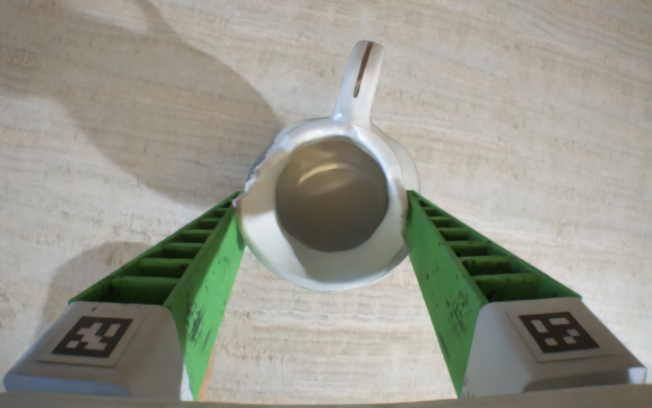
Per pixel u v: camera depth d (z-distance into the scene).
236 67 0.256
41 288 0.240
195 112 0.253
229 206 0.147
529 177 0.293
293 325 0.269
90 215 0.245
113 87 0.244
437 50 0.277
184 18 0.249
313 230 0.230
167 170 0.252
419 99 0.277
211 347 0.104
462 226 0.122
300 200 0.232
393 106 0.274
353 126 0.141
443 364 0.288
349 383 0.277
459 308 0.092
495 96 0.286
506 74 0.287
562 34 0.294
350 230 0.230
